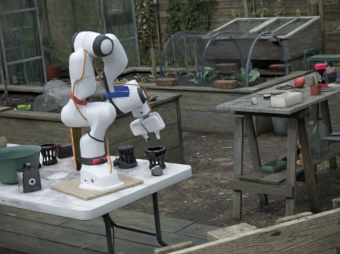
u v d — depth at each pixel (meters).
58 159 4.465
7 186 4.018
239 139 5.402
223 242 1.991
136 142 6.419
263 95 5.526
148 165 4.158
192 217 5.592
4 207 6.244
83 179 3.823
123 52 3.826
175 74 8.893
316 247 2.115
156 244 5.148
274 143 7.397
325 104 6.248
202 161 7.018
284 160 5.663
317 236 2.111
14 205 3.820
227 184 6.273
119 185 3.769
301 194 5.867
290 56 9.780
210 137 7.874
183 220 5.547
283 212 5.504
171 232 5.343
